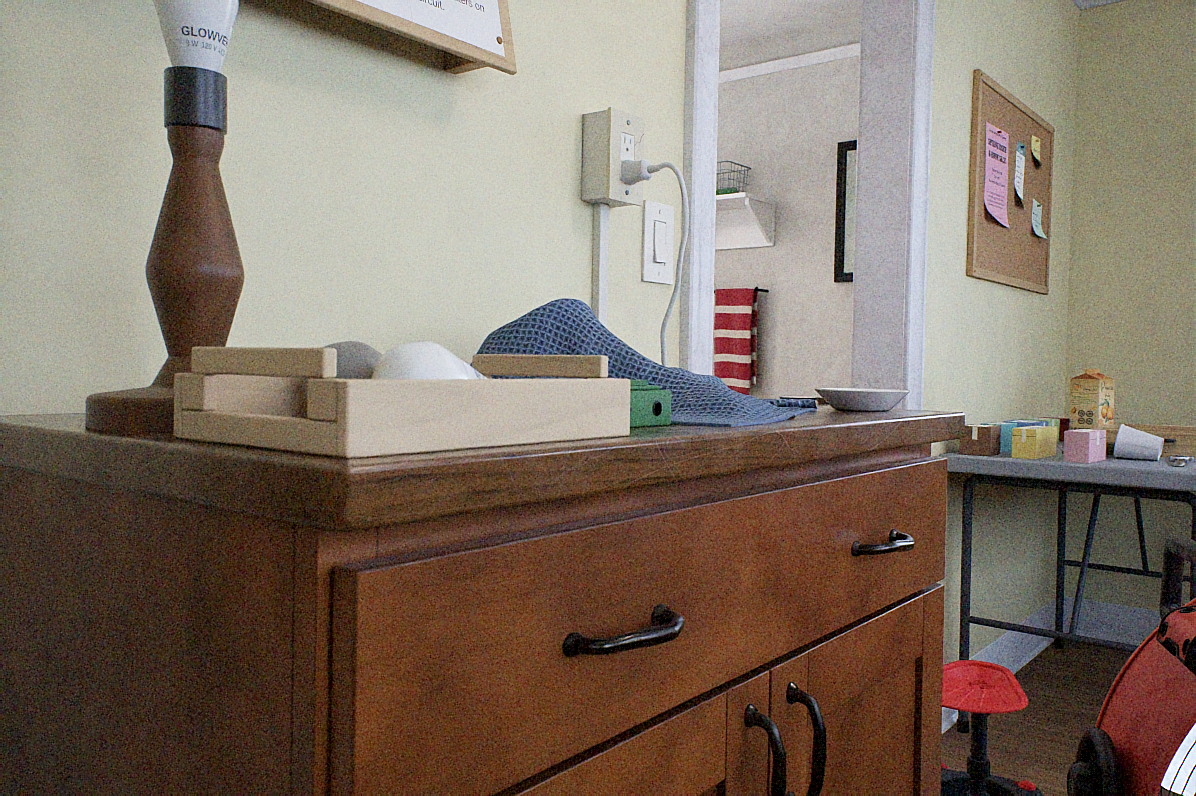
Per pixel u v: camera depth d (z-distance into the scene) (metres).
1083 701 2.830
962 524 2.560
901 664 1.050
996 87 2.753
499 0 1.135
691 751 0.721
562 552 0.597
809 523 0.865
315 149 1.012
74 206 0.828
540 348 1.022
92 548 0.633
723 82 4.456
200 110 0.681
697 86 1.539
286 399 0.639
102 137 0.844
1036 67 3.126
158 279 0.674
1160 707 1.116
